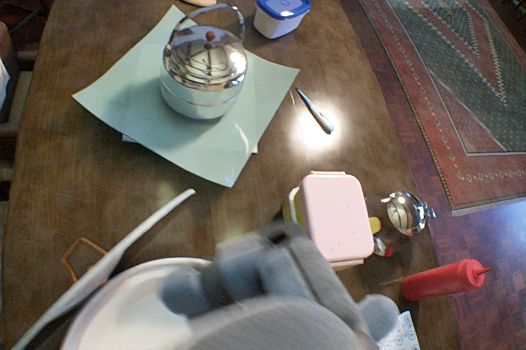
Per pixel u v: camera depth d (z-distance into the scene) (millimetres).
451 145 1968
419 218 571
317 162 679
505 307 1557
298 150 679
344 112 763
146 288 419
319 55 829
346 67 838
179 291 98
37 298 431
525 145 2284
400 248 631
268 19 747
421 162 1825
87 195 523
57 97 582
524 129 2386
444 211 1718
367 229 500
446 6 2947
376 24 2332
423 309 597
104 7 714
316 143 699
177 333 435
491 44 2907
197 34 540
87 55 642
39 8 1298
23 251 453
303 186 507
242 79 572
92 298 367
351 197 517
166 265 418
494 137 2173
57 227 486
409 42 2360
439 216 1691
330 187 514
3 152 735
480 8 3296
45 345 405
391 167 730
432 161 1857
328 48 853
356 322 68
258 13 760
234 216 581
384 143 756
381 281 601
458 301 1493
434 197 1739
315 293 75
